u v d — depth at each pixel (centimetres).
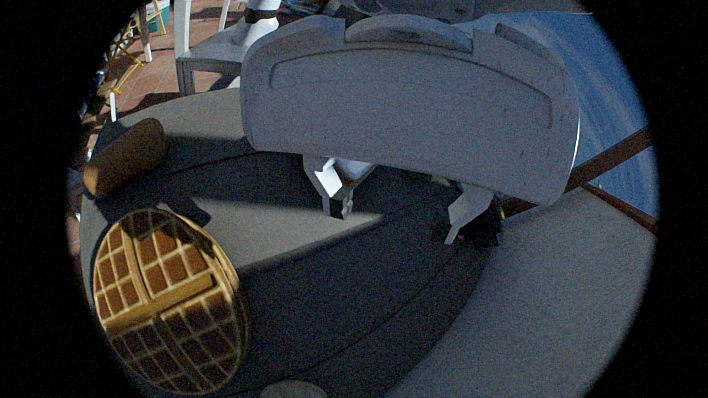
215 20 66.0
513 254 39.9
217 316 7.8
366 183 25.3
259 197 16.5
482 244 37.1
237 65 28.8
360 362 15.0
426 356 22.2
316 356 13.3
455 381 13.0
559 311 10.7
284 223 17.2
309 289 16.1
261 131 8.8
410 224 27.3
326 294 16.8
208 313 7.3
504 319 20.0
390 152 7.3
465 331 23.9
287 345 12.2
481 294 33.0
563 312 9.7
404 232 26.0
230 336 7.6
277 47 5.3
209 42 22.5
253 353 9.9
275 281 14.6
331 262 18.5
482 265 38.8
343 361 14.2
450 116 5.7
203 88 57.1
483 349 16.5
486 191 7.3
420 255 26.3
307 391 9.5
